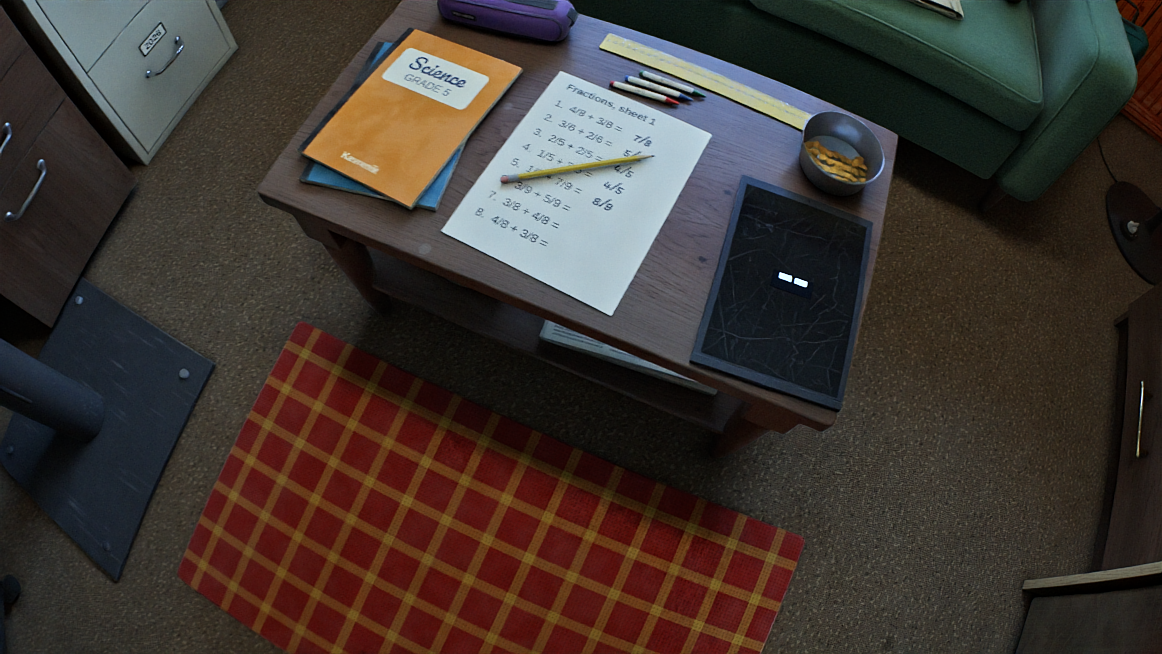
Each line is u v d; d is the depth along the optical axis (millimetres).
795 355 691
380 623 993
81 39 968
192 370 1142
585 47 859
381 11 1499
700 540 1050
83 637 939
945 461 1097
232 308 1203
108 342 1161
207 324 1190
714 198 771
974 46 929
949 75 964
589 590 1021
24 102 864
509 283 729
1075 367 1163
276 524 1049
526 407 1139
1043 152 988
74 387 1014
